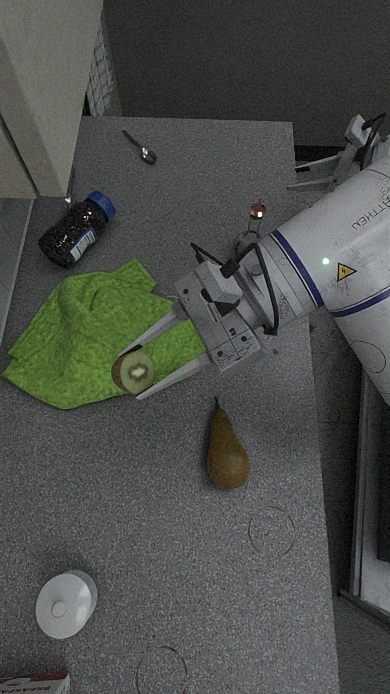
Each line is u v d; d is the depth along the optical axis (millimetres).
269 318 412
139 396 476
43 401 712
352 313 404
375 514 1348
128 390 467
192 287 456
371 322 397
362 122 636
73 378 689
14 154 231
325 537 642
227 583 617
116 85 1766
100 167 931
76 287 800
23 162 242
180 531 644
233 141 965
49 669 575
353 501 1502
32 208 885
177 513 654
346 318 414
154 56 1661
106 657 581
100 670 575
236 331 427
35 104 210
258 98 1818
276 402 725
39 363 730
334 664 580
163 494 665
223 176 923
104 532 643
